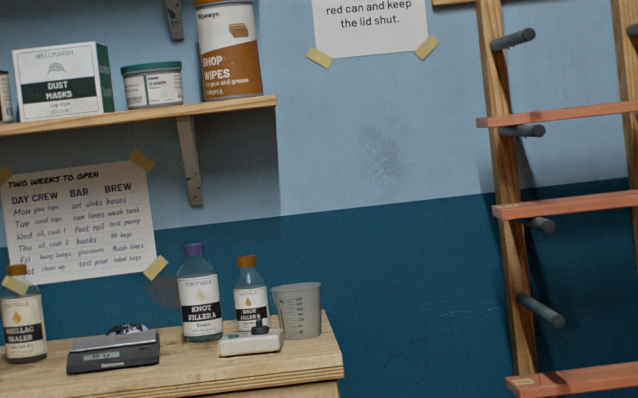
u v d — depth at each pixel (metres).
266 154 3.010
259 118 3.006
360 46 3.006
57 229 2.999
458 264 3.039
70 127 2.758
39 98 2.796
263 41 2.998
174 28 2.952
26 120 2.799
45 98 2.796
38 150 2.990
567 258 3.048
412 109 3.018
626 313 3.060
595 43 3.027
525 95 3.027
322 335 2.664
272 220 3.018
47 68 2.792
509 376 3.056
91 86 2.792
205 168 3.006
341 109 3.012
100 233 3.003
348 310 3.034
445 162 3.027
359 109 3.014
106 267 3.007
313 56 3.001
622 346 3.063
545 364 3.058
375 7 3.003
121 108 2.993
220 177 3.009
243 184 3.011
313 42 3.002
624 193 2.746
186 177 2.926
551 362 3.058
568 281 3.051
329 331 2.704
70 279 3.005
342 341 3.037
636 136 2.951
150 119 2.834
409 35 3.009
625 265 3.054
